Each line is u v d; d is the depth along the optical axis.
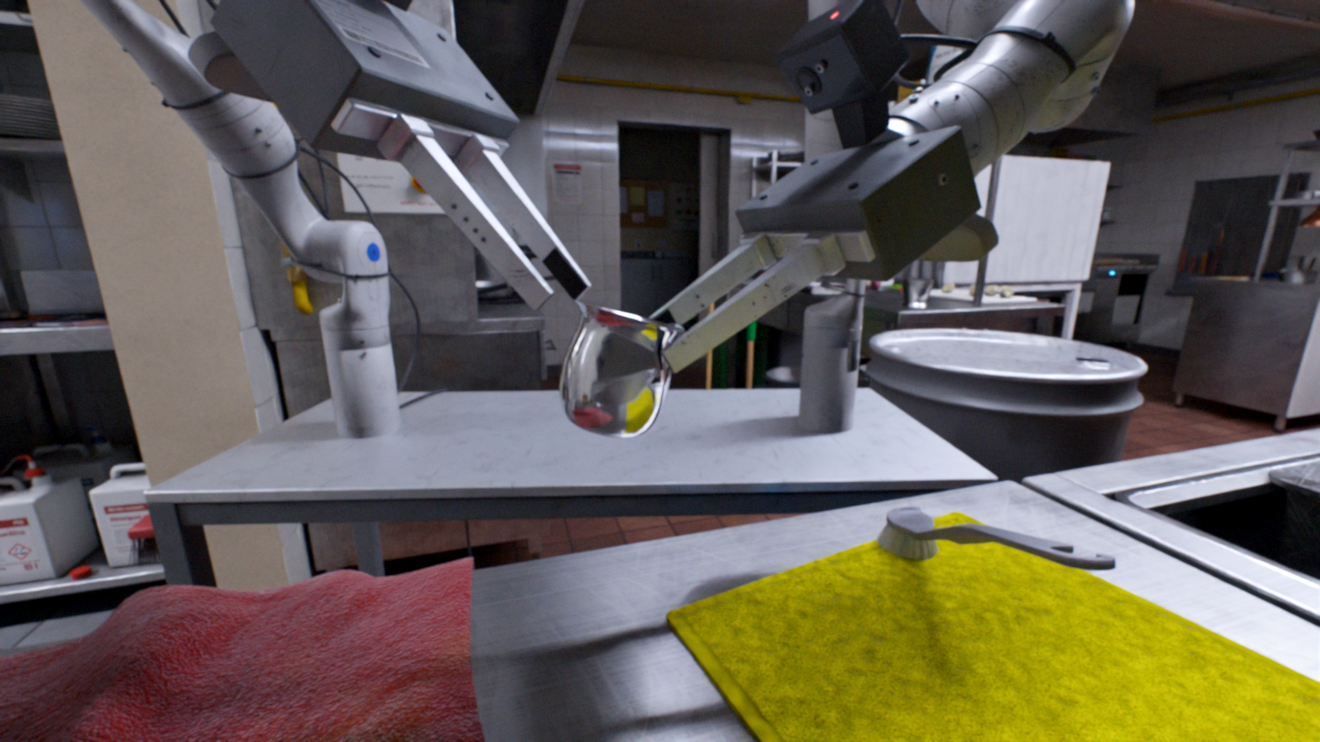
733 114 4.617
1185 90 5.218
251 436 1.433
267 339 1.519
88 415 2.121
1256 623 0.362
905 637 0.342
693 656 0.330
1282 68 4.572
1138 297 5.634
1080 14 0.364
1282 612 0.373
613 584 0.399
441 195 0.297
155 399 1.350
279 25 0.262
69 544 1.713
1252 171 4.798
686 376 4.677
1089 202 3.342
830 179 0.346
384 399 0.873
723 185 4.886
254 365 1.434
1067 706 0.292
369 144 0.297
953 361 1.409
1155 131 5.477
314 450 0.815
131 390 1.331
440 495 0.701
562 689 0.307
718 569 0.418
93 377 2.098
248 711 0.288
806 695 0.298
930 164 0.303
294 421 0.942
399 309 1.562
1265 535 0.641
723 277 0.371
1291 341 3.257
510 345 1.721
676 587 0.396
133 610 0.333
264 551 1.508
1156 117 5.460
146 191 1.253
